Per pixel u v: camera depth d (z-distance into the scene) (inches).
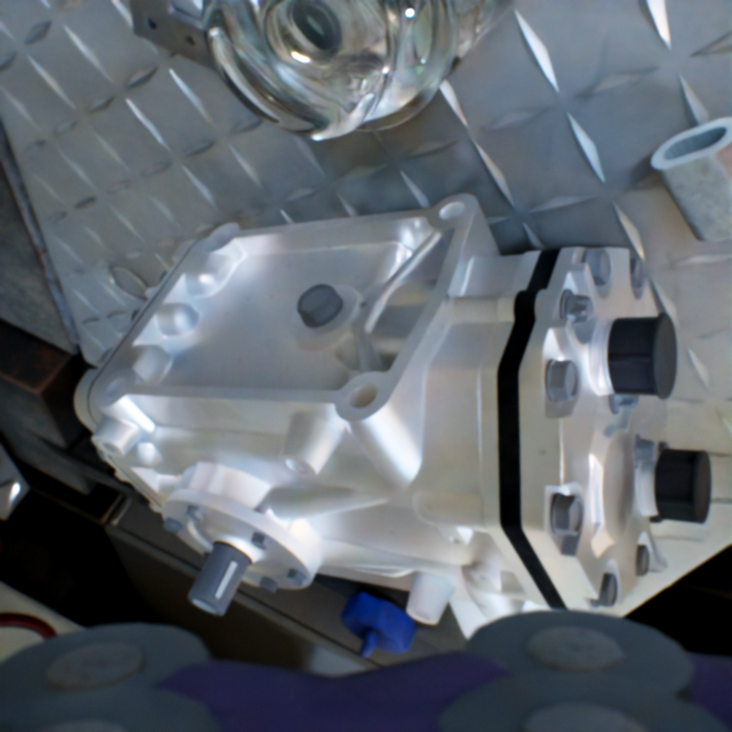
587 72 11.01
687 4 9.74
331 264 14.05
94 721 2.24
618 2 10.09
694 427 15.79
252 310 14.15
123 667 2.63
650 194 12.08
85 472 32.52
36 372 29.34
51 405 30.17
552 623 2.91
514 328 10.71
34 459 36.36
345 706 2.31
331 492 12.17
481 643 2.77
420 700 2.35
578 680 2.43
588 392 10.71
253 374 12.84
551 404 10.18
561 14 10.54
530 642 2.72
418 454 11.01
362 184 14.70
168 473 14.48
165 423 13.49
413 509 11.72
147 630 2.95
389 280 12.61
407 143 13.45
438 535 11.82
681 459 12.49
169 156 16.63
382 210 15.00
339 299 12.71
